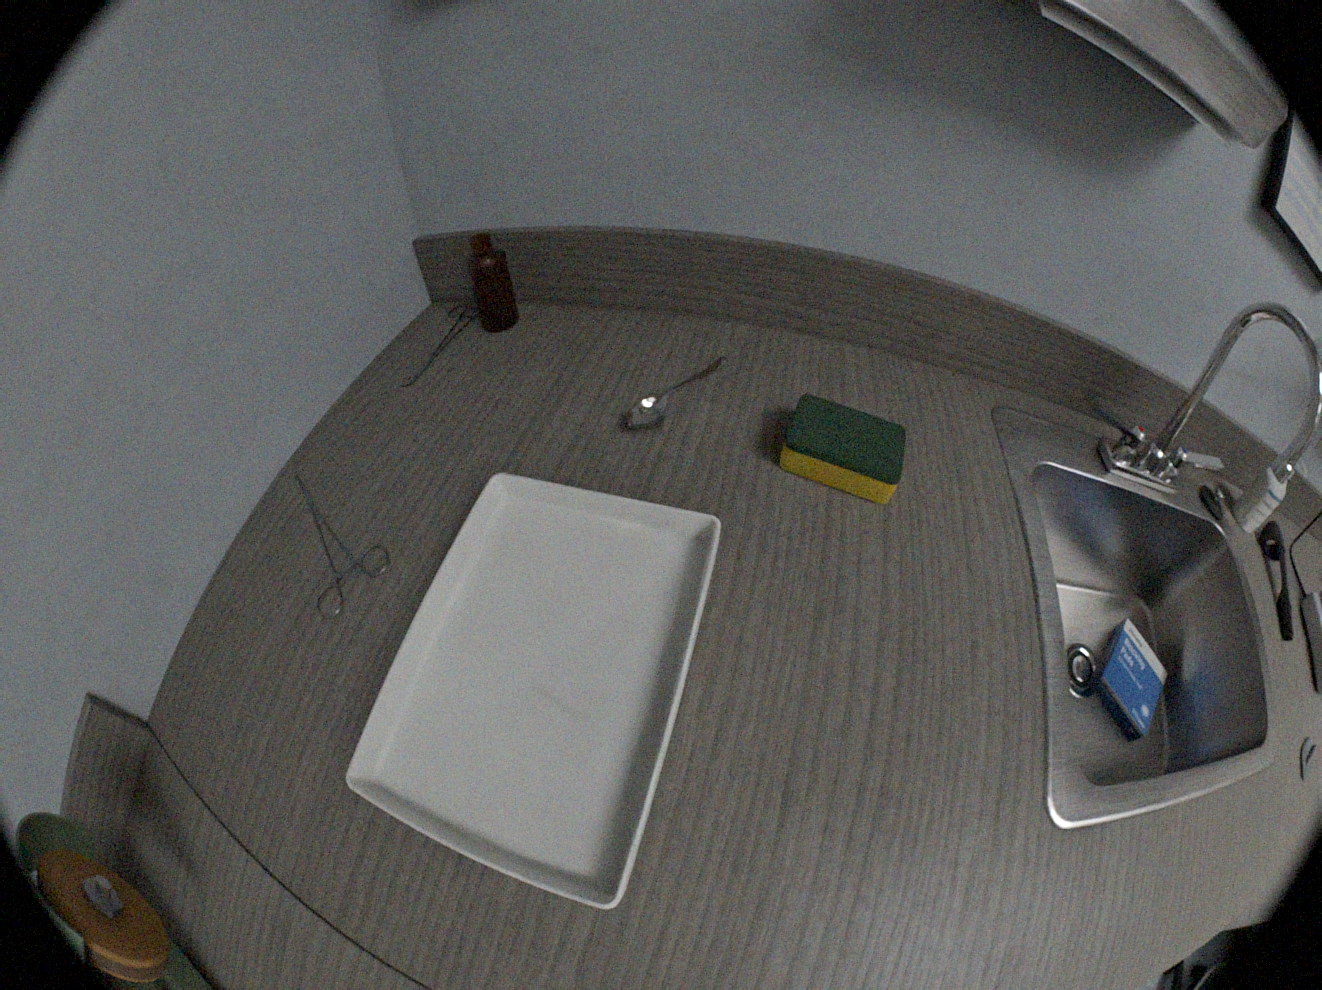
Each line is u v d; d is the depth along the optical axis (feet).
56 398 0.370
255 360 1.060
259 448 1.153
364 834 0.635
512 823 0.678
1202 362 0.913
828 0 0.697
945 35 0.655
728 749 0.779
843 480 1.109
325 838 0.611
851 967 0.479
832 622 0.928
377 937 0.493
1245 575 0.785
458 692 0.835
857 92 0.908
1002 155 0.871
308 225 1.088
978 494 1.122
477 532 1.040
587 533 1.069
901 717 0.786
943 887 0.550
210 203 0.684
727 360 1.482
